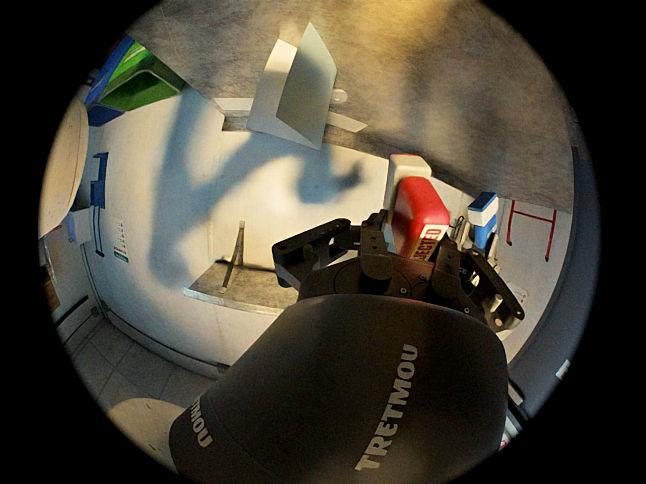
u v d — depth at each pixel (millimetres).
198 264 624
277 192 594
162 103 395
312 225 641
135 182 472
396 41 110
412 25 70
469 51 62
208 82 234
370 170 612
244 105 386
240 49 149
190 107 442
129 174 451
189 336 728
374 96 280
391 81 211
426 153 514
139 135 410
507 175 325
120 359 409
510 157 229
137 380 387
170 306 661
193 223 578
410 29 78
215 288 460
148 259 579
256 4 56
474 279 175
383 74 198
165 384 559
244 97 337
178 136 470
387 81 215
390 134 462
